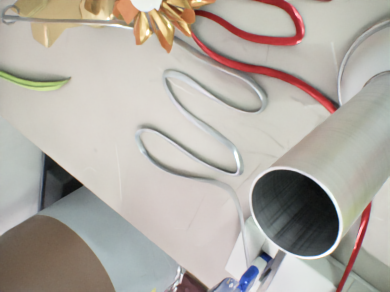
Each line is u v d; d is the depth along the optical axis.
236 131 0.390
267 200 0.214
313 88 0.336
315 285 0.370
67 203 0.720
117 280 0.668
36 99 0.532
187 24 0.360
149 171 0.469
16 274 0.612
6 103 0.570
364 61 0.285
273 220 0.213
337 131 0.211
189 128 0.418
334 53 0.320
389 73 0.272
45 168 0.794
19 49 0.516
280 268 0.384
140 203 0.495
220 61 0.371
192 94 0.402
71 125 0.513
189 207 0.456
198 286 1.205
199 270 0.481
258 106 0.369
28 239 0.649
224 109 0.389
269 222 0.211
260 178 0.201
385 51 0.276
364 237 0.359
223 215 0.434
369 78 0.283
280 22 0.334
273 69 0.349
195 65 0.389
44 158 0.778
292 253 0.202
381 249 0.354
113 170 0.501
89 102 0.482
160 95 0.424
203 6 0.364
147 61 0.418
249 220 0.387
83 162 0.526
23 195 0.799
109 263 0.666
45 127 0.542
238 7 0.348
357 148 0.204
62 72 0.489
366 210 0.345
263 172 0.195
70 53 0.471
